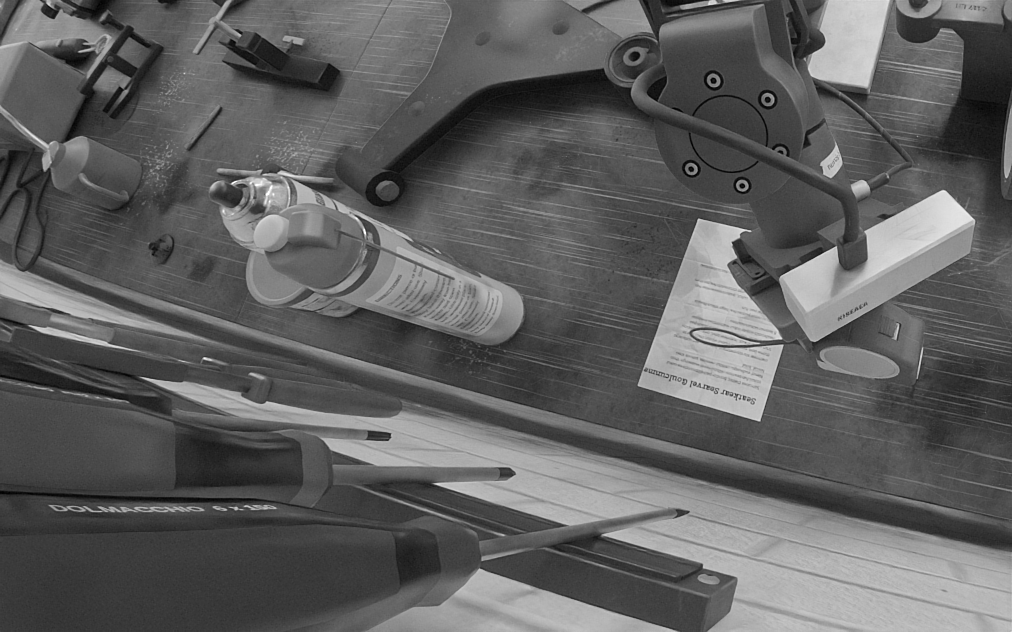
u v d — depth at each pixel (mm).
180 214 659
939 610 260
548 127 650
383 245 417
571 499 318
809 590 246
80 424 93
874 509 685
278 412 328
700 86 215
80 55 749
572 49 633
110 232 663
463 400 833
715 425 547
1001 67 564
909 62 642
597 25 640
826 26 644
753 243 347
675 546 269
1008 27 505
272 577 76
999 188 594
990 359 548
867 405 544
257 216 402
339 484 166
